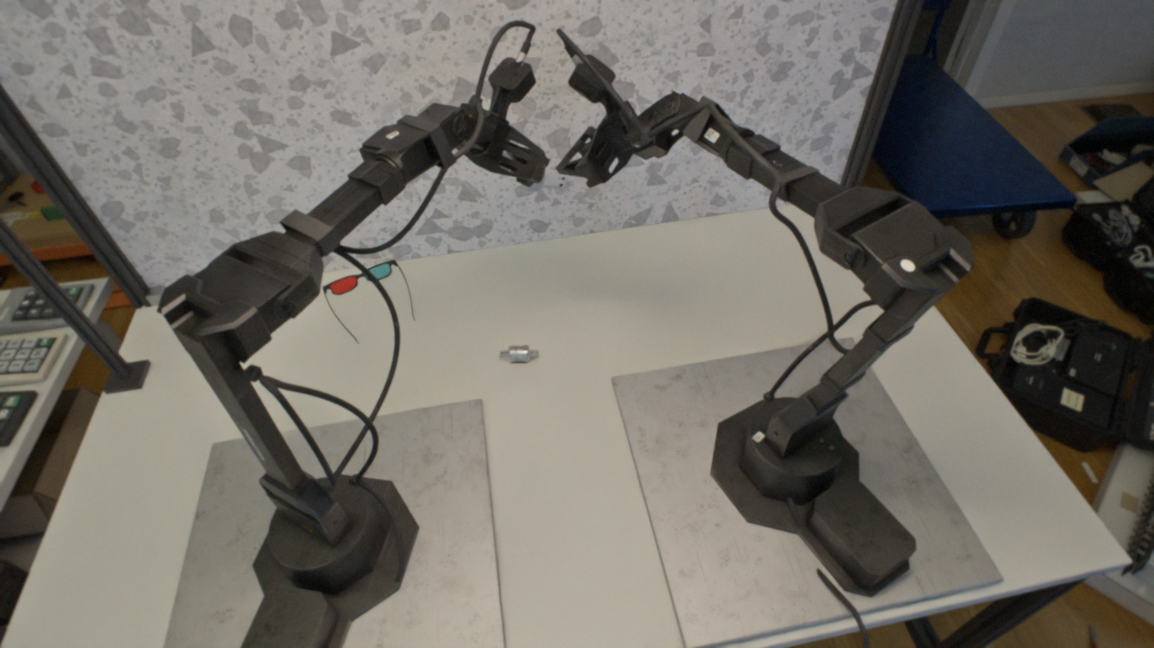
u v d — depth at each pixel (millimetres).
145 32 883
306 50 942
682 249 1256
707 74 1090
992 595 788
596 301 1165
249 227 1144
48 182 989
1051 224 2431
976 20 2790
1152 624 1438
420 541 848
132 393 1055
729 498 871
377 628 773
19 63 880
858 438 933
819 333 1093
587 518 877
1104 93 3064
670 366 1055
